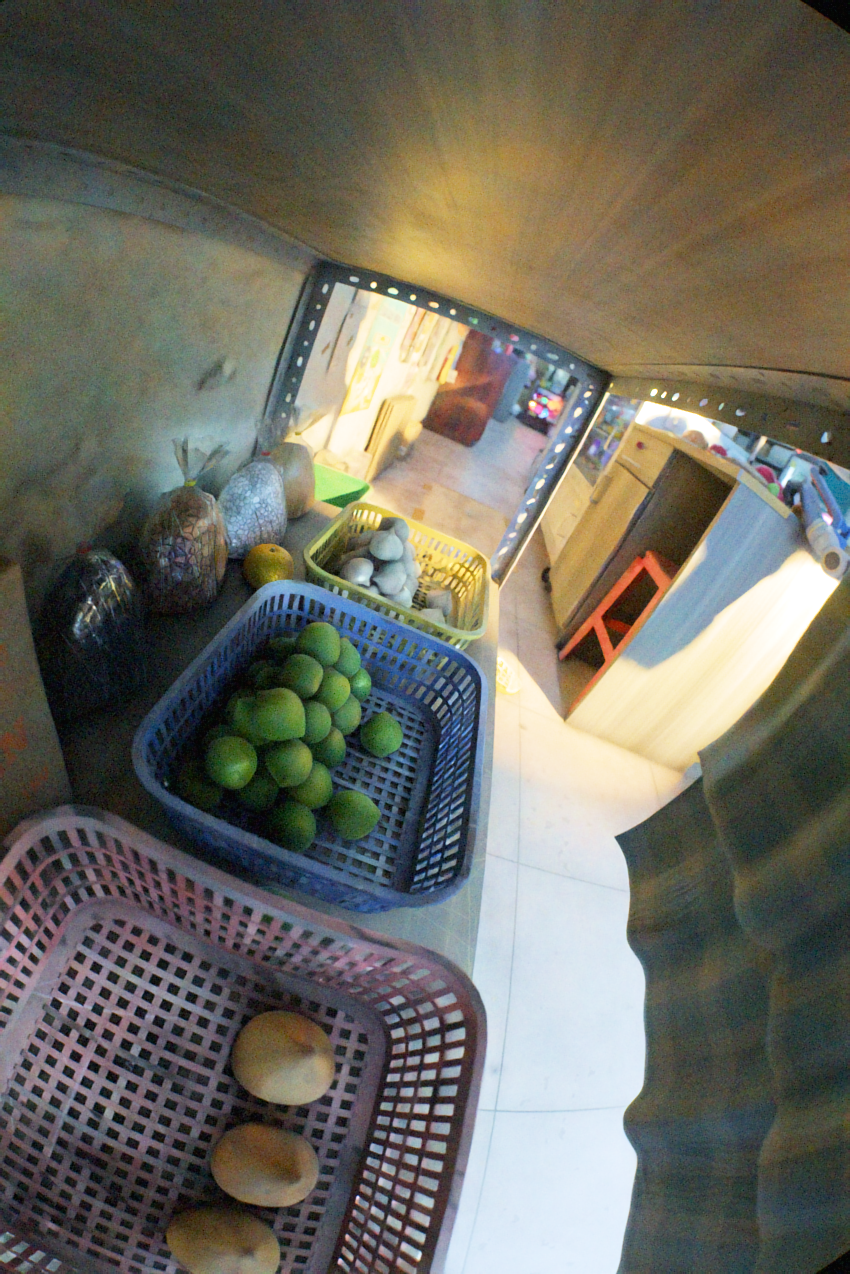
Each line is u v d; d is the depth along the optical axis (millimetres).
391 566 595
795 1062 79
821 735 156
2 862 157
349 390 1206
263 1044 186
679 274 147
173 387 477
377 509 736
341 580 518
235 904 217
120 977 210
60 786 262
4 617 164
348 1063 222
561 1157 330
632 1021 541
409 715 517
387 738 433
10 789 196
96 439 392
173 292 368
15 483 305
